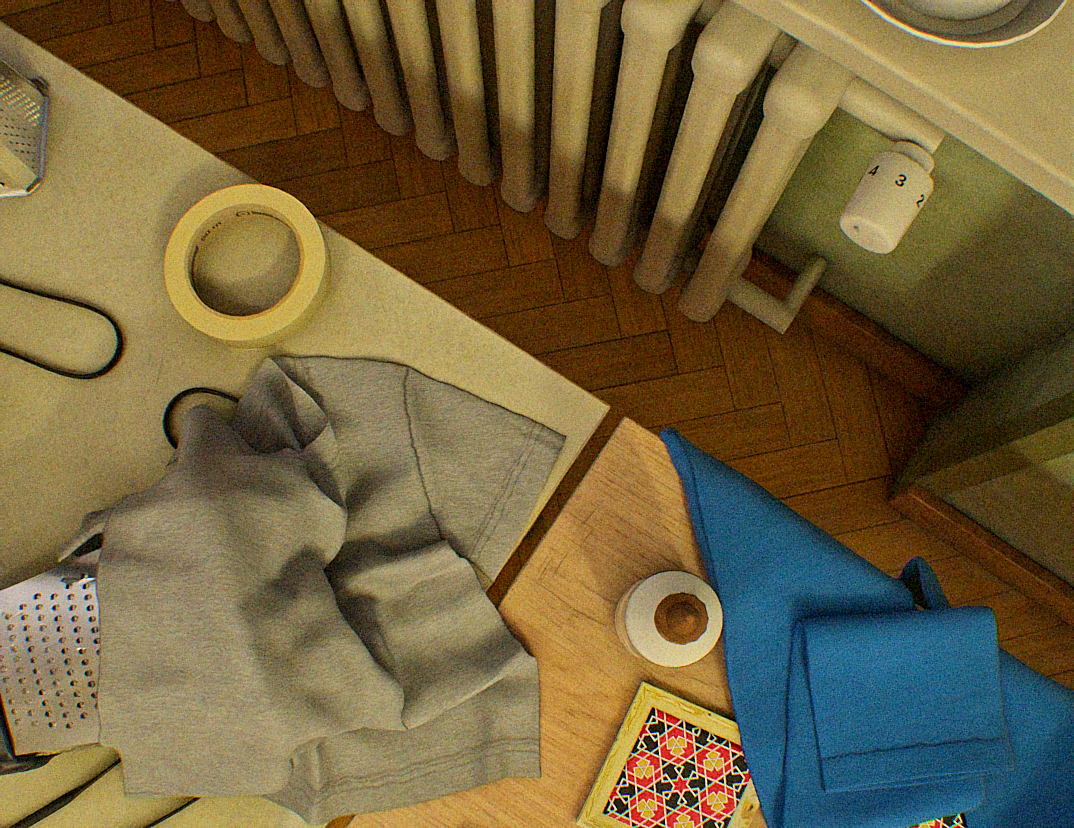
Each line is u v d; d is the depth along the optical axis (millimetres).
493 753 733
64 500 775
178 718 655
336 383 786
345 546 761
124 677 653
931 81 612
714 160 1064
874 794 723
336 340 793
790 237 1362
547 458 777
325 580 713
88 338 794
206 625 645
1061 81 613
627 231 1350
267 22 1336
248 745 667
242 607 644
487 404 784
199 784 703
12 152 771
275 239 805
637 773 737
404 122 1389
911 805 716
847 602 755
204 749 679
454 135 1380
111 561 670
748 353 1528
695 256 1353
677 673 755
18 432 783
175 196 811
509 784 743
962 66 614
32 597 684
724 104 870
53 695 671
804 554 758
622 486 776
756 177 940
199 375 789
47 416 785
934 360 1420
